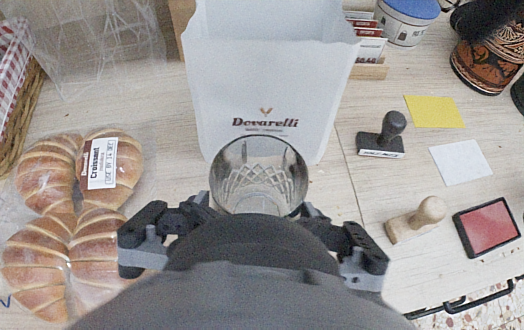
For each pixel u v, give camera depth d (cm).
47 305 23.3
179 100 38.6
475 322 104.4
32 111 37.6
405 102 39.5
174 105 38.3
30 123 37.0
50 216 27.4
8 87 30.9
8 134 31.9
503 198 31.6
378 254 14.6
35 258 23.5
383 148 33.9
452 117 38.4
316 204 32.3
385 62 43.1
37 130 36.4
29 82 37.2
